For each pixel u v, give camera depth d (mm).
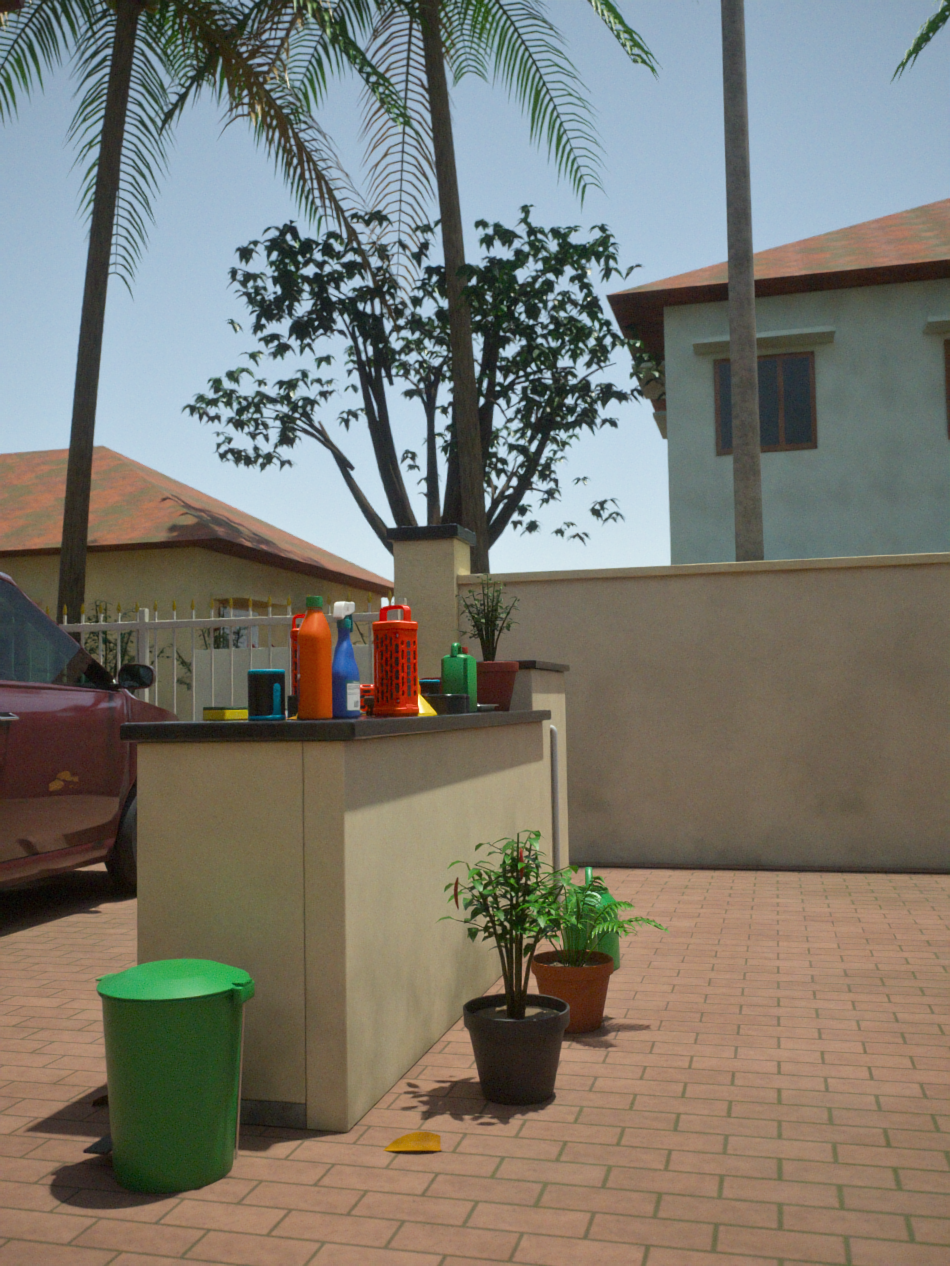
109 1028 2092
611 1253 1804
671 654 6121
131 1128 2062
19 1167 2183
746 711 6009
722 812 6012
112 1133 2106
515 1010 2540
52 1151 2259
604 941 3662
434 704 3370
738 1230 1875
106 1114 2460
